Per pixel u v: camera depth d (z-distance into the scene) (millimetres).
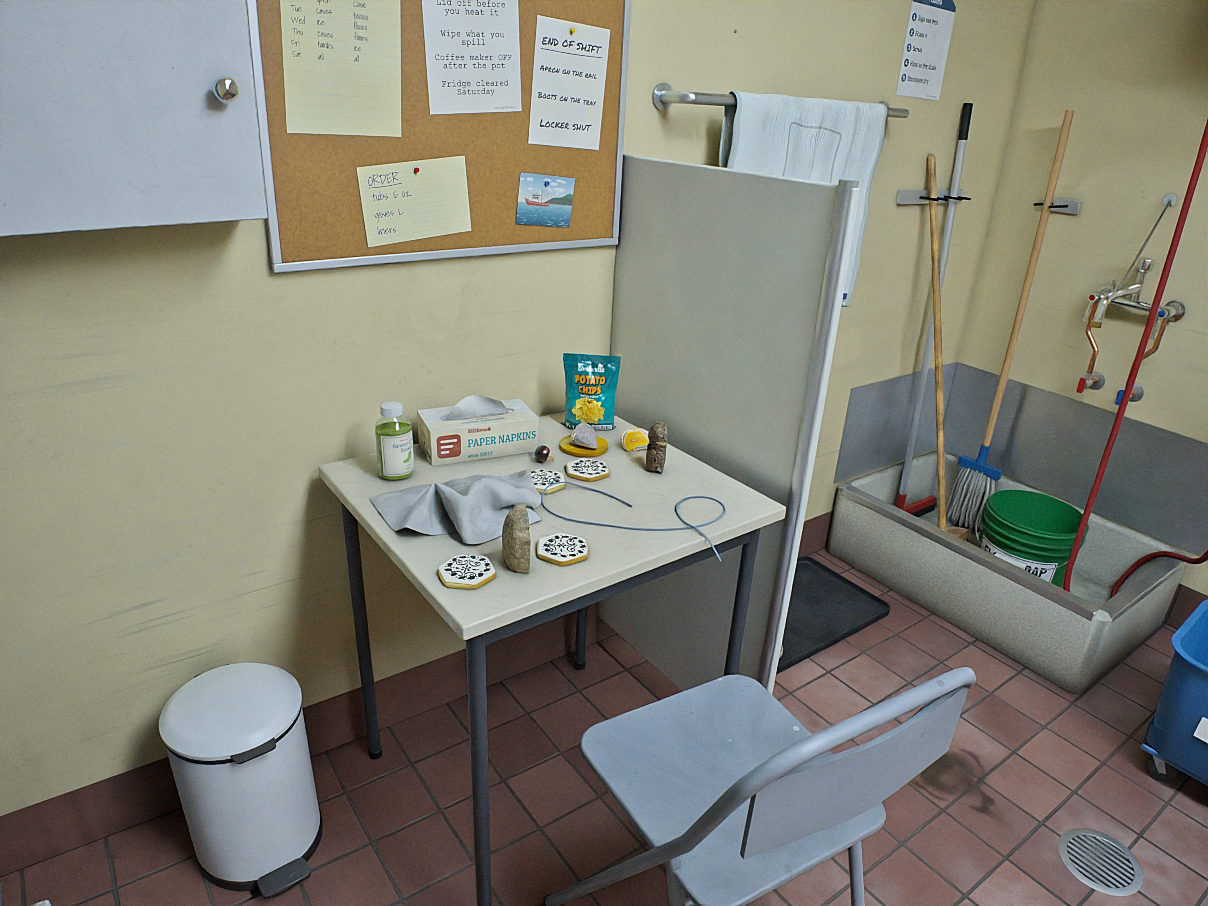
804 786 878
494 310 1640
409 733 1869
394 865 1541
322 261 1379
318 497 1561
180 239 1249
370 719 1740
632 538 1309
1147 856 1616
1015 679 2145
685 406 1676
